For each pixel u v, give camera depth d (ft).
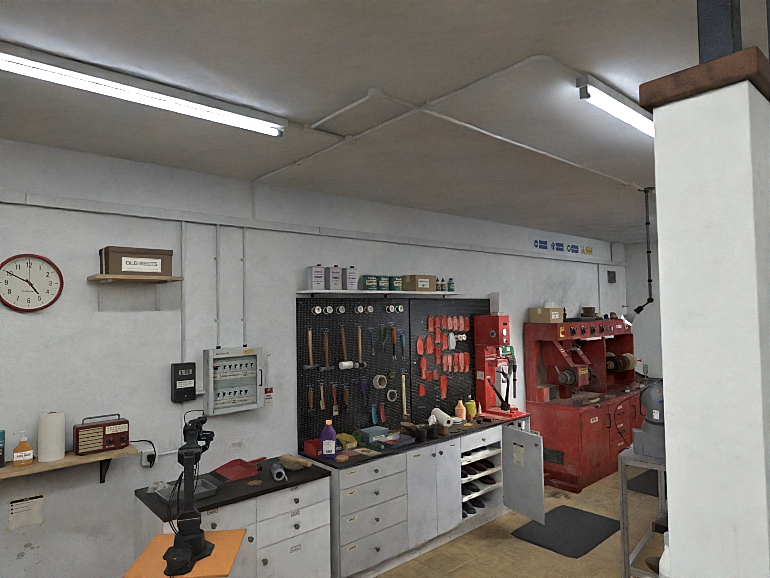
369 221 13.429
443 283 14.545
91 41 5.379
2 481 8.086
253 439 10.983
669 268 1.994
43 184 8.610
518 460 13.779
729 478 1.833
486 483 14.210
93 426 8.477
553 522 14.008
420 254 14.673
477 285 16.380
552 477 17.122
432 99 7.015
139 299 9.555
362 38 5.410
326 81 6.410
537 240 18.851
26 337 8.369
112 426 8.661
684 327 1.951
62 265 8.748
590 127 8.218
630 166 10.561
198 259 10.335
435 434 12.581
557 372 17.724
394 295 13.926
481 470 13.879
